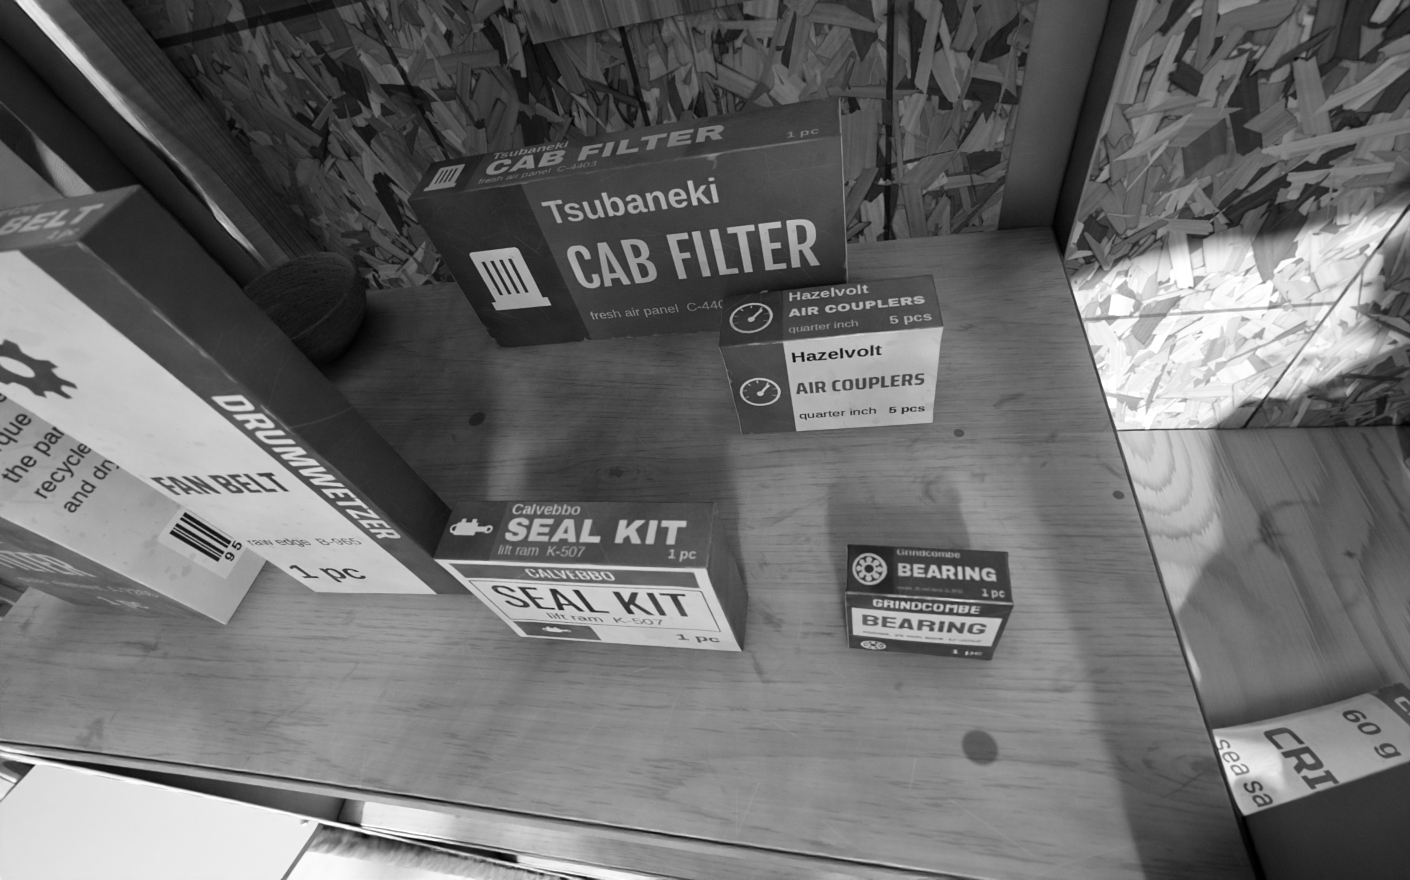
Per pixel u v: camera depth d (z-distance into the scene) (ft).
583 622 1.028
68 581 1.244
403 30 1.761
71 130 1.602
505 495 1.338
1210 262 1.971
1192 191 1.806
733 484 1.229
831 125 1.116
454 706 1.084
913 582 0.829
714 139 1.176
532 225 1.317
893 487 1.149
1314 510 2.259
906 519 1.106
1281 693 1.964
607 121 1.887
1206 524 2.309
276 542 1.117
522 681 1.084
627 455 1.330
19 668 1.349
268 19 1.791
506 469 1.381
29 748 1.233
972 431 1.182
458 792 0.997
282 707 1.155
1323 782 1.721
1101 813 0.807
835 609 1.040
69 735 1.221
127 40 1.812
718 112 1.820
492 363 1.605
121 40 1.798
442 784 1.010
